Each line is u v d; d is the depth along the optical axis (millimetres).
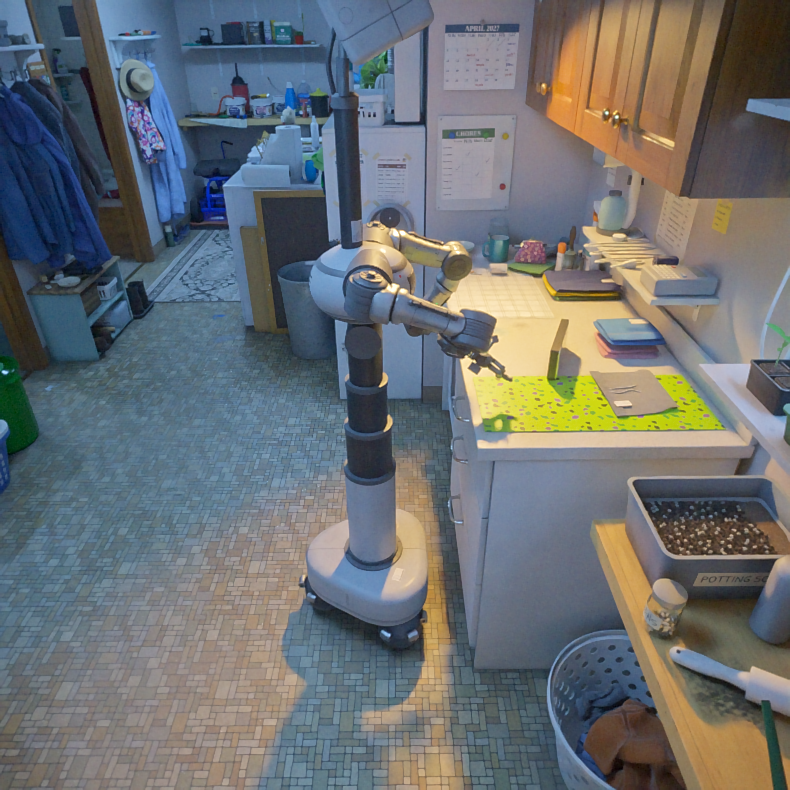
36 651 1919
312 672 1846
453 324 1248
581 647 1632
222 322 4035
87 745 1666
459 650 1905
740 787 868
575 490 1465
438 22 2253
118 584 2147
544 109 2052
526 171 2538
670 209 1813
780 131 1026
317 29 5771
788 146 1039
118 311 3857
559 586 1649
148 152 4789
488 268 2399
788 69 977
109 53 4371
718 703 974
